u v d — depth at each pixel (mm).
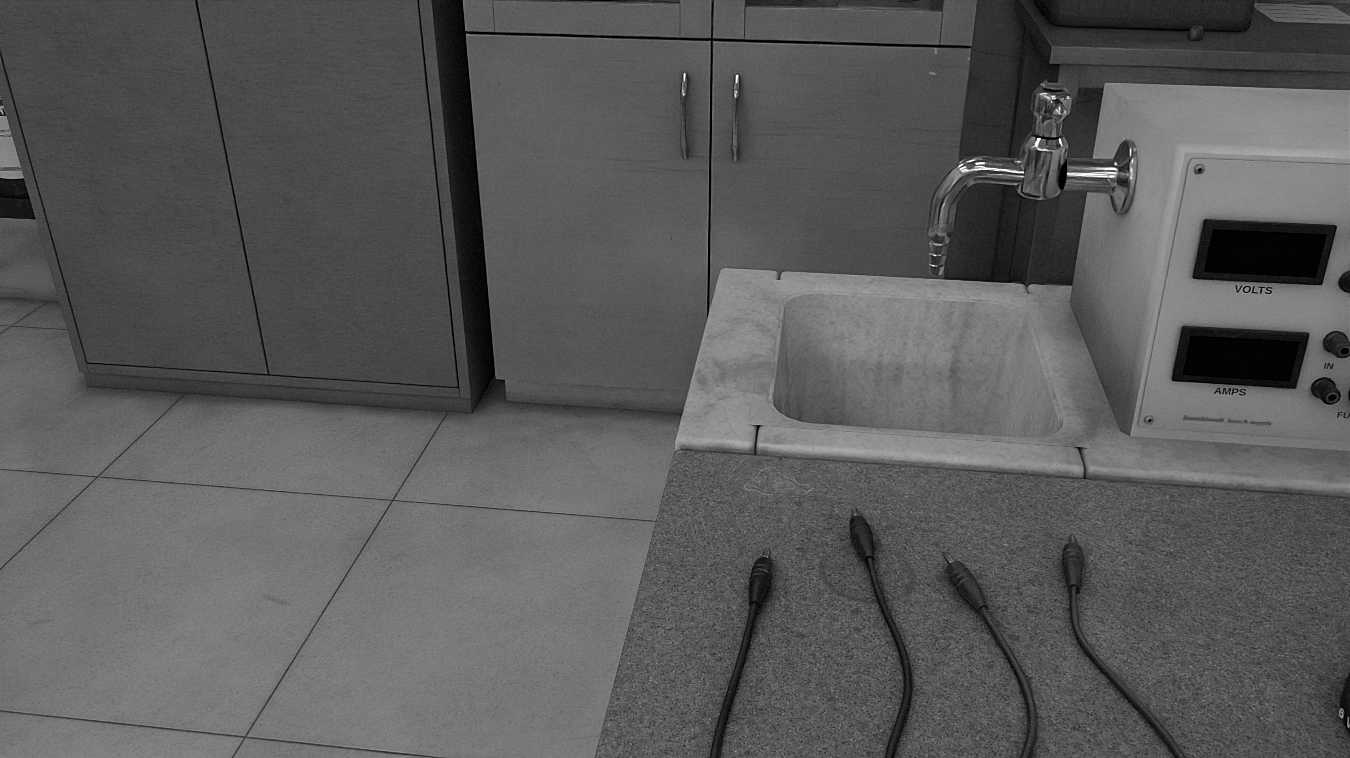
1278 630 569
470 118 2293
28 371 2614
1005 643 555
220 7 2088
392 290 2320
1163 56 1850
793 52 1988
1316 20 2042
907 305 917
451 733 1642
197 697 1705
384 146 2174
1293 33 1949
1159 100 765
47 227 2359
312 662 1771
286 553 2014
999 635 559
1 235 2879
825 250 2153
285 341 2413
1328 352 681
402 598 1906
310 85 2136
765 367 803
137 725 1656
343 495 2173
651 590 597
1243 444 712
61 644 1807
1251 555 623
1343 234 652
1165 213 666
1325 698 528
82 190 2307
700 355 820
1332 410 695
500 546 2032
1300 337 676
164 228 2323
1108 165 740
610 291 2255
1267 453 703
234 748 1617
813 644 560
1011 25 2318
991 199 2494
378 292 2326
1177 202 659
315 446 2328
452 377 2399
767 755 498
